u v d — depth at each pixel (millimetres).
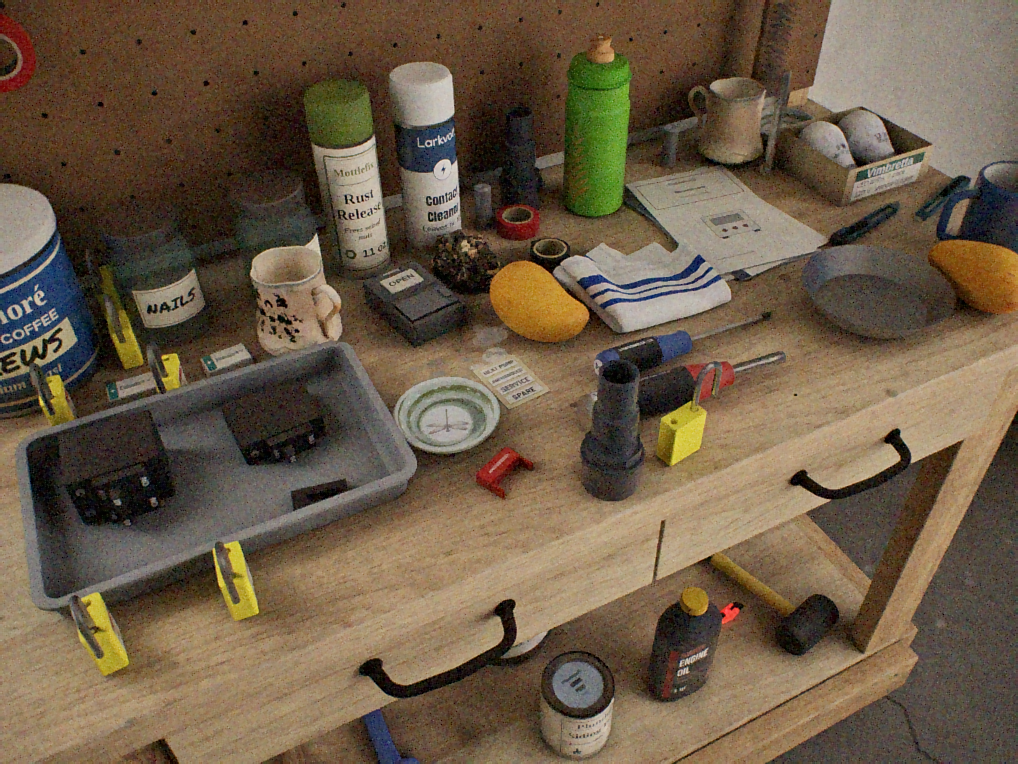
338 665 732
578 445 790
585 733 1246
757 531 938
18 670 633
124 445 724
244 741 735
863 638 1404
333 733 1334
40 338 799
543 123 1101
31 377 740
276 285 818
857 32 1289
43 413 833
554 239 1005
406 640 756
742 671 1399
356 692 769
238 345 876
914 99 1435
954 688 1573
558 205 1098
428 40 967
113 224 834
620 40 1080
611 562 836
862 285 944
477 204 1039
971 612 1688
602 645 1438
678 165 1169
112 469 705
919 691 1570
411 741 1323
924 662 1612
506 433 803
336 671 735
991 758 1479
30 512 697
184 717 627
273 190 876
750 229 1038
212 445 792
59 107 839
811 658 1414
